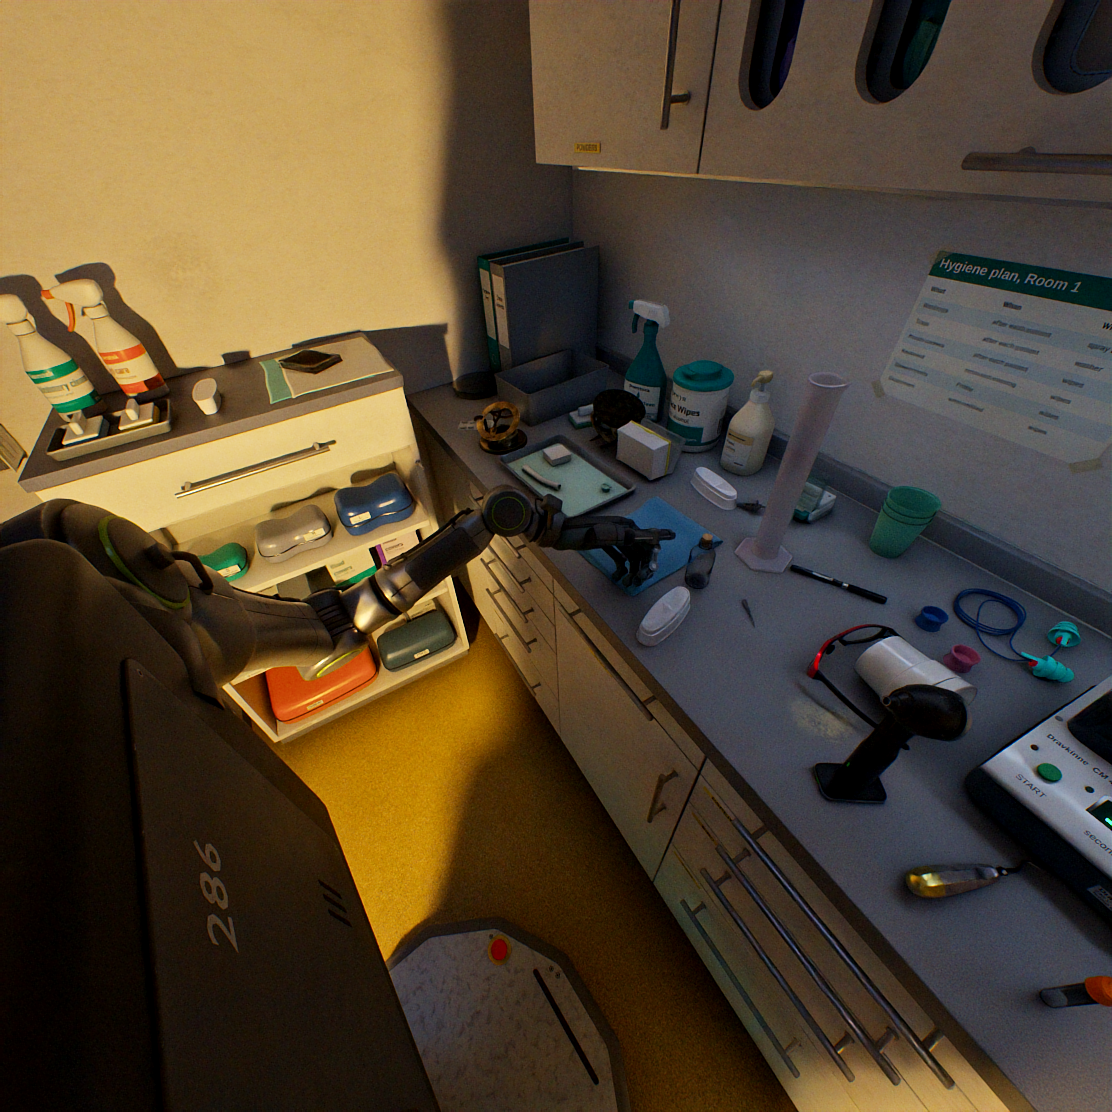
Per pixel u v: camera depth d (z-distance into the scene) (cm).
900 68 46.3
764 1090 98.2
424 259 124.5
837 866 50.2
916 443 81.0
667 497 97.7
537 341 132.7
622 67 65.8
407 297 127.7
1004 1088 39.6
